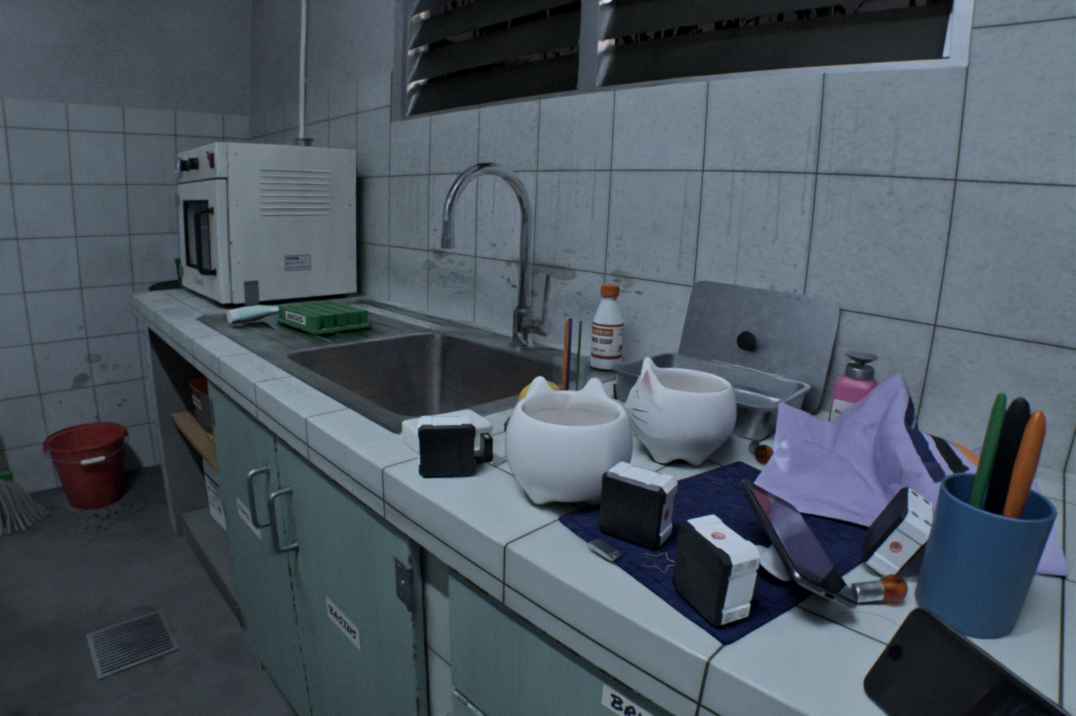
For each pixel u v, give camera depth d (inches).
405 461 25.94
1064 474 25.64
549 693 19.77
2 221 72.42
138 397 90.47
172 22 82.69
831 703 12.77
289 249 62.42
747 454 28.13
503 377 46.98
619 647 16.62
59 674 48.54
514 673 21.07
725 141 37.28
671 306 42.10
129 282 86.46
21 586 59.84
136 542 71.51
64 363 81.47
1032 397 26.78
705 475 25.30
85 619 56.16
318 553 33.14
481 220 55.32
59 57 73.26
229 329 49.85
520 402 23.06
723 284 38.93
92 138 78.50
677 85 39.06
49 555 66.19
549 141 48.03
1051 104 24.46
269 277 61.42
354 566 29.70
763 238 36.49
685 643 15.10
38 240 76.08
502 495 23.29
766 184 35.79
